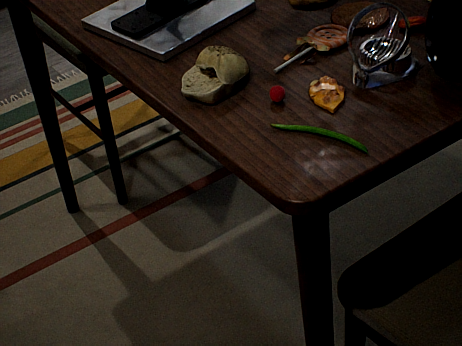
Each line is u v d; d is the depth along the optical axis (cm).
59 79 284.8
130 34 136.7
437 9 113.7
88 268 207.5
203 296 195.4
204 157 239.2
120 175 221.4
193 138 117.8
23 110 271.1
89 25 143.3
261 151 110.7
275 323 186.2
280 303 190.9
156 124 255.7
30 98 276.6
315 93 119.0
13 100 277.7
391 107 115.4
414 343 118.8
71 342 188.6
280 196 103.0
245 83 124.8
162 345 184.9
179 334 186.9
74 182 236.7
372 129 111.8
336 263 199.1
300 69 126.2
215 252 206.9
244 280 198.1
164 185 230.9
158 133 251.6
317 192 102.6
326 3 141.5
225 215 217.8
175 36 135.5
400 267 130.7
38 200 232.0
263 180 105.7
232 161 110.1
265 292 194.2
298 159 108.4
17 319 196.3
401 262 131.5
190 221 217.4
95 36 142.5
